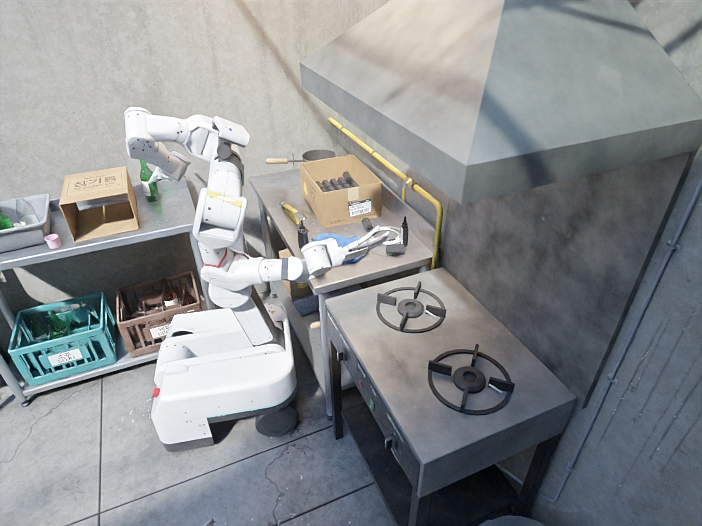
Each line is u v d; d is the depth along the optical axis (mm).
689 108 787
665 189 903
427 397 1267
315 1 2149
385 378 1323
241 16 2059
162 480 1892
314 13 2174
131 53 1966
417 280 1704
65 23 1825
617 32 803
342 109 998
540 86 715
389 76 874
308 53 2259
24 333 2279
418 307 1553
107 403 2213
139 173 2235
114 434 2072
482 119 665
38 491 1860
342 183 2200
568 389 1284
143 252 2454
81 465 1951
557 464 1451
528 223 1283
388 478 1680
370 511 1781
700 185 853
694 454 1004
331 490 1850
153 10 1918
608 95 747
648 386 1072
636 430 1134
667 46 858
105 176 2022
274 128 2387
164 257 2517
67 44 1862
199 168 2339
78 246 1885
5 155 1976
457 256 1665
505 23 740
